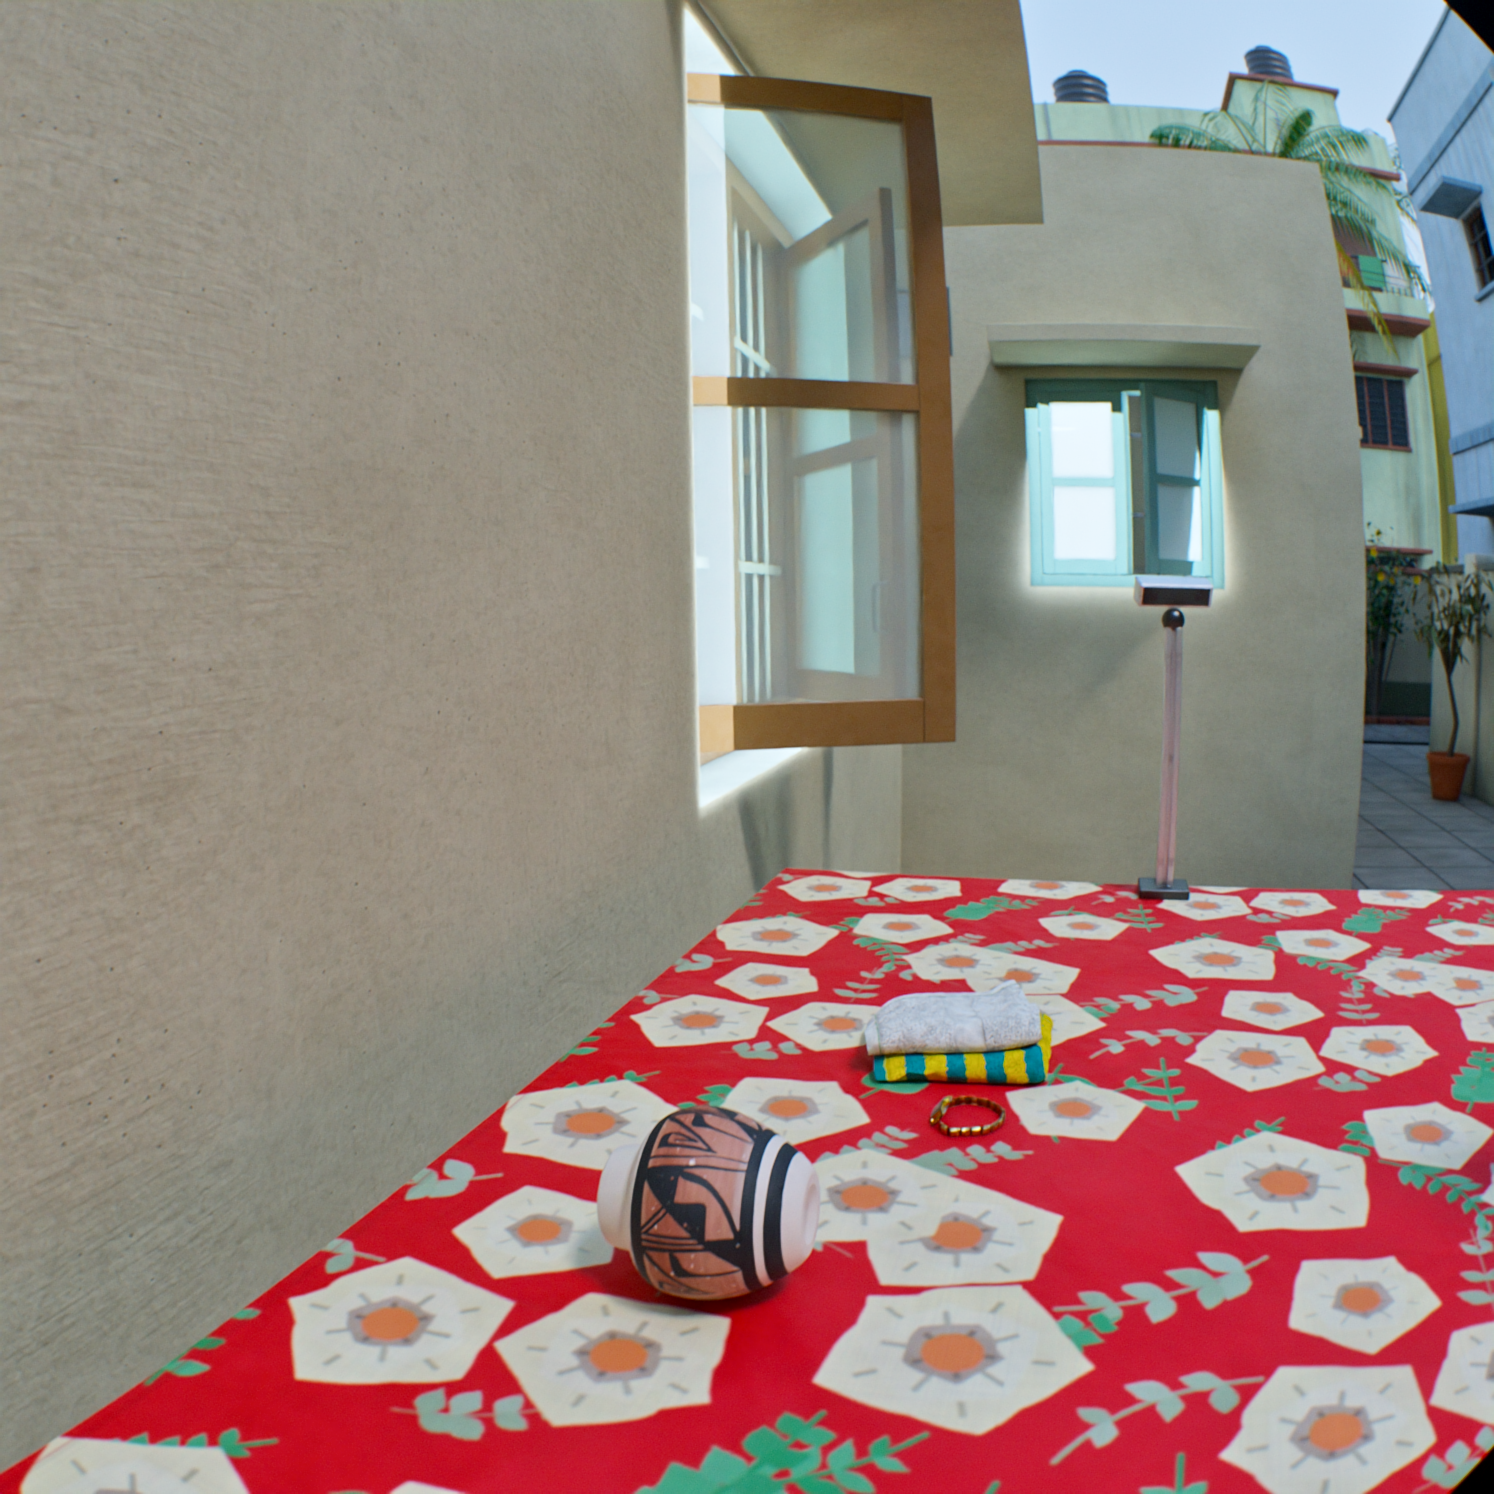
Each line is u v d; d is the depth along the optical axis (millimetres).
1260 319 3821
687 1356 459
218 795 631
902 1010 820
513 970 1011
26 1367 426
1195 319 3910
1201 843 4197
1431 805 5857
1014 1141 661
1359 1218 503
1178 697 1187
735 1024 886
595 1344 469
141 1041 561
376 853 797
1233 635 4052
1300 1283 456
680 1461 384
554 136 1017
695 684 1505
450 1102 898
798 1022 887
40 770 494
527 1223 580
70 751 515
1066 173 3968
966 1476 362
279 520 676
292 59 615
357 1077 770
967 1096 719
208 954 621
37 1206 466
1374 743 8748
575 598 1126
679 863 1459
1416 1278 426
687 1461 384
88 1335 482
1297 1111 652
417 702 848
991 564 4315
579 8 1041
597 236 1136
